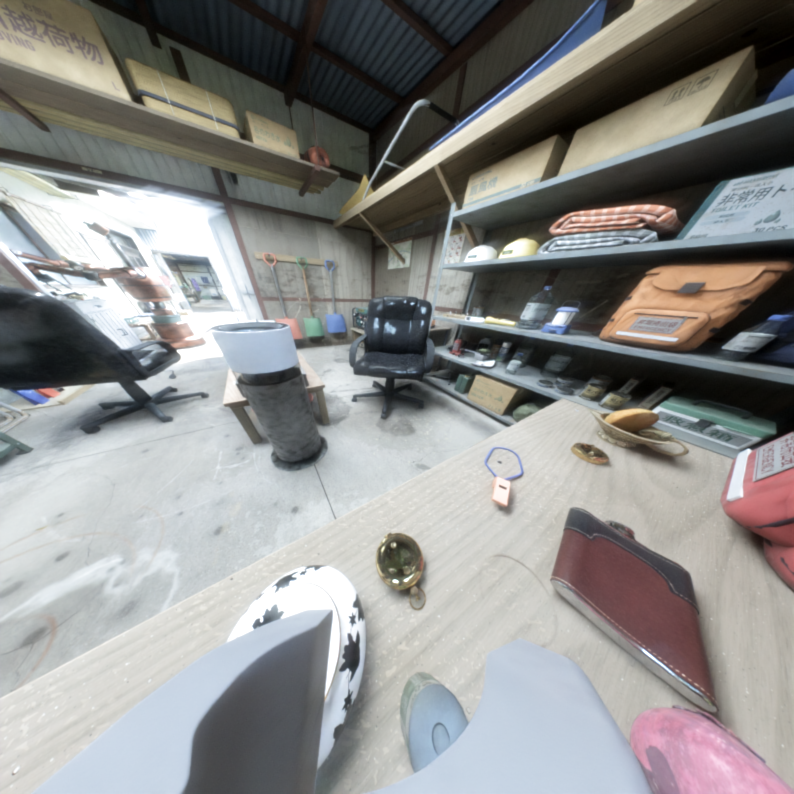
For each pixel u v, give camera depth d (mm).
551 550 223
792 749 128
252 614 139
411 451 1216
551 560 214
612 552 206
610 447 384
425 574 199
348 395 1824
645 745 112
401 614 174
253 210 2054
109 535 753
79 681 139
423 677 133
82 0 1247
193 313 6206
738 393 907
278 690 55
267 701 52
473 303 1853
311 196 2276
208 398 1676
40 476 962
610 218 824
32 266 1802
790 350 641
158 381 1920
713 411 810
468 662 153
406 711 117
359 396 1698
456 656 155
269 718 51
